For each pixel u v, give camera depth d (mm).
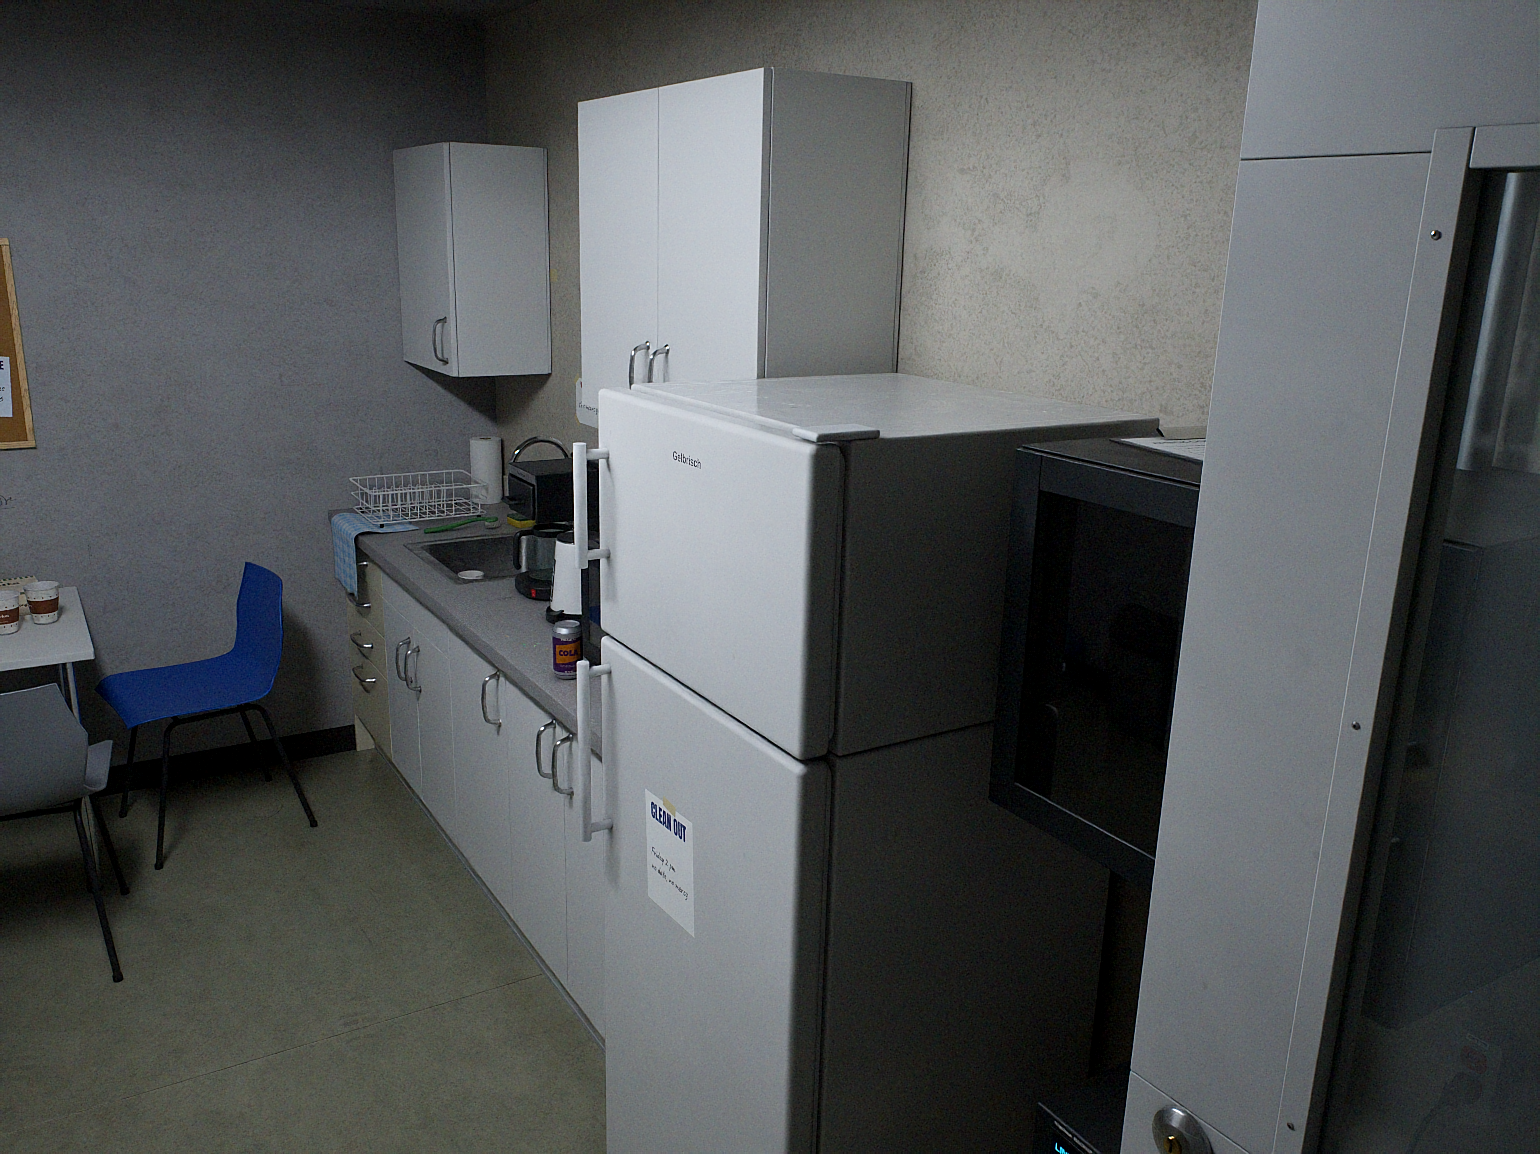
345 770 4411
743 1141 1955
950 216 2312
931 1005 1927
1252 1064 978
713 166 2376
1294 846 921
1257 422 902
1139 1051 1077
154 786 4243
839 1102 1871
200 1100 2734
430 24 4126
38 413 3804
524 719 2937
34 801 3023
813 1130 1873
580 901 2760
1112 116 1959
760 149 2229
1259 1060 972
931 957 1901
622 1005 2327
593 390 2981
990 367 2268
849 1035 1847
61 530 3913
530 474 3237
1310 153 842
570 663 2734
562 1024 3029
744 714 1786
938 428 1709
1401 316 804
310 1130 2652
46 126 3640
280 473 4218
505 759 3095
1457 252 771
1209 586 955
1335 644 873
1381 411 823
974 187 2247
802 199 2293
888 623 1693
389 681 4027
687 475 1849
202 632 4210
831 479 1585
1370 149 807
